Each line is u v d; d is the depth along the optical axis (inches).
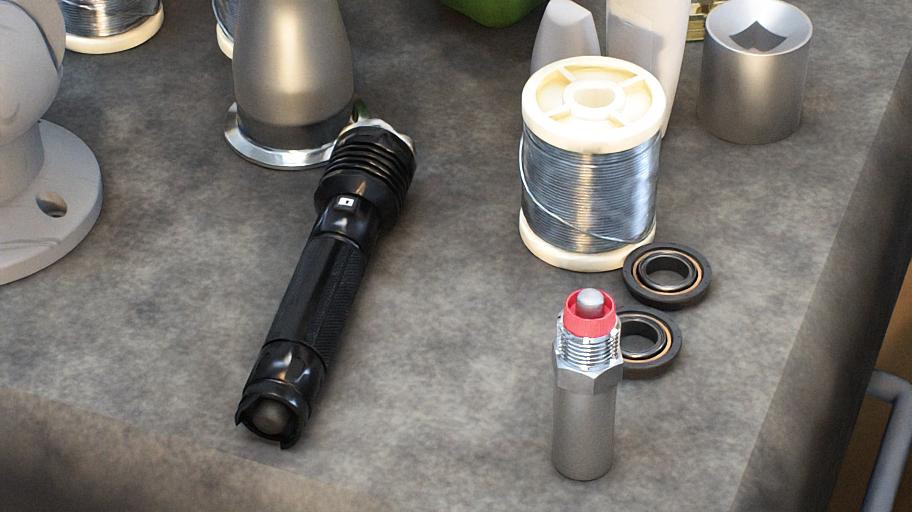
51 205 29.07
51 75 26.45
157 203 29.79
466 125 31.31
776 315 27.54
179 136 31.18
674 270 28.31
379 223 28.20
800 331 27.30
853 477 54.79
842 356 27.88
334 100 30.15
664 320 27.07
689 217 29.34
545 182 27.57
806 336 27.32
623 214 27.72
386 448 25.55
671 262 28.23
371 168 28.30
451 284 28.17
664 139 30.93
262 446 25.61
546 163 27.36
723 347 27.02
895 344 51.59
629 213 27.80
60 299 28.04
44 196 28.90
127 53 33.11
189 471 25.59
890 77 32.20
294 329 25.94
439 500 24.80
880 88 31.95
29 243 28.33
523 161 28.08
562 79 27.98
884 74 32.27
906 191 31.18
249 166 30.52
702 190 29.86
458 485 25.00
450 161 30.55
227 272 28.46
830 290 28.19
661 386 26.42
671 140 30.91
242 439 25.72
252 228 29.27
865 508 31.35
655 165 27.74
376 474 25.18
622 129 26.80
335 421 25.96
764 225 29.16
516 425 25.86
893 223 30.45
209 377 26.68
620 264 28.33
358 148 28.66
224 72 32.62
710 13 30.56
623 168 27.14
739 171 30.23
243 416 25.49
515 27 33.60
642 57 29.61
